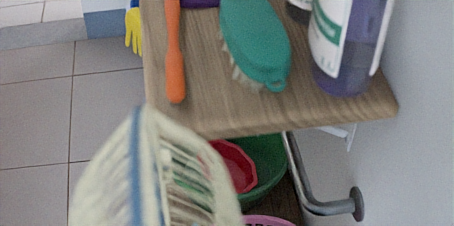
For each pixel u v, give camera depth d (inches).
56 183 63.14
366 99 21.16
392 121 22.14
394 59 21.22
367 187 25.94
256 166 43.18
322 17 19.23
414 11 18.90
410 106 20.25
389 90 21.52
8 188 62.39
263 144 43.20
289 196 41.45
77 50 79.56
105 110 71.33
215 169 16.32
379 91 21.48
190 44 23.25
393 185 22.69
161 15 24.63
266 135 42.59
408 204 21.28
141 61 77.95
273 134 41.85
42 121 69.84
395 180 22.42
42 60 78.04
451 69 16.81
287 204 40.95
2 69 76.70
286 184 42.21
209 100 21.01
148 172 9.68
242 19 21.50
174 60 21.26
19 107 71.51
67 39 81.29
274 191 41.75
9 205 60.75
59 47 80.04
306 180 28.18
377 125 23.86
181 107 20.74
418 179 20.16
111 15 78.74
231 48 21.36
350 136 27.12
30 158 65.61
